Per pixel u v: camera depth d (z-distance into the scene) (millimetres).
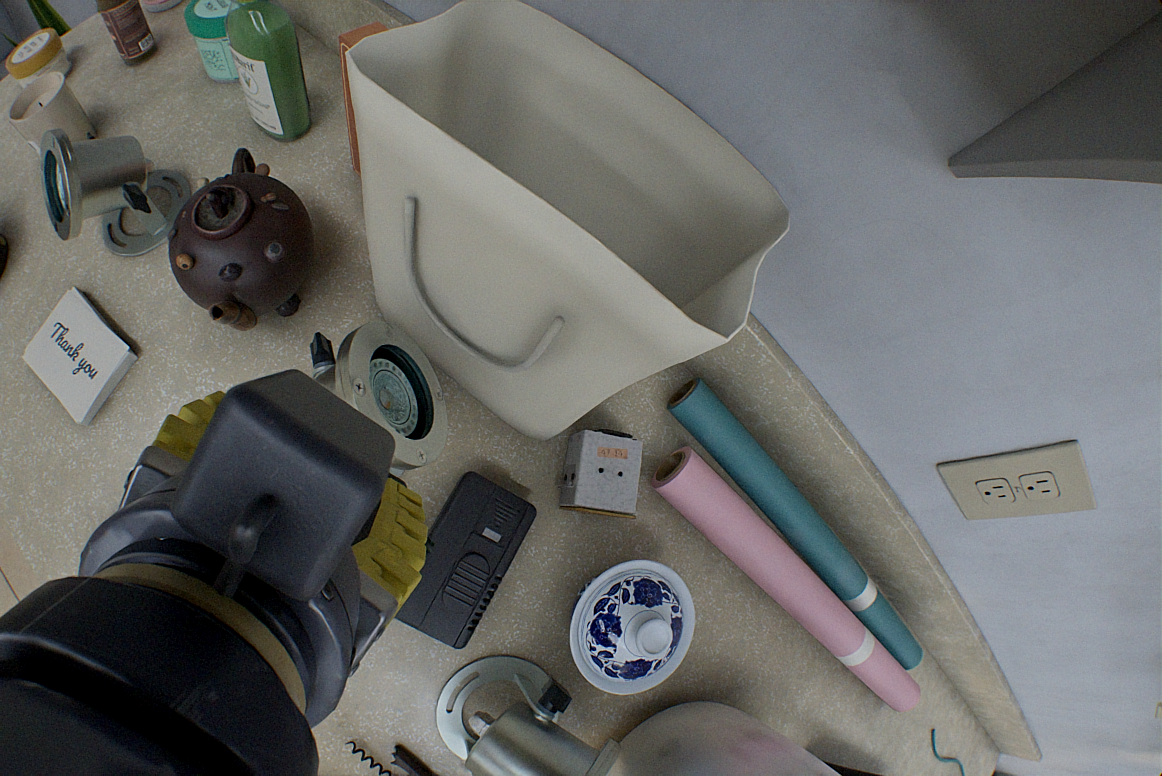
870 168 193
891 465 329
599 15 227
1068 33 74
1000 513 256
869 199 206
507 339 225
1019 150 101
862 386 301
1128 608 175
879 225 212
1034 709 351
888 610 383
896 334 251
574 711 305
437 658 288
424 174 147
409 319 296
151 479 59
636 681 269
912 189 183
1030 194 134
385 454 58
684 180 197
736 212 190
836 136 194
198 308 292
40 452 216
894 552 374
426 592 270
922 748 407
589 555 344
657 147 191
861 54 153
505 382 277
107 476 237
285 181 341
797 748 228
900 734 399
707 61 211
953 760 418
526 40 176
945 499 302
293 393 52
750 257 173
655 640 254
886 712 399
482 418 346
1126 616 178
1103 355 139
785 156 225
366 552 94
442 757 265
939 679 445
